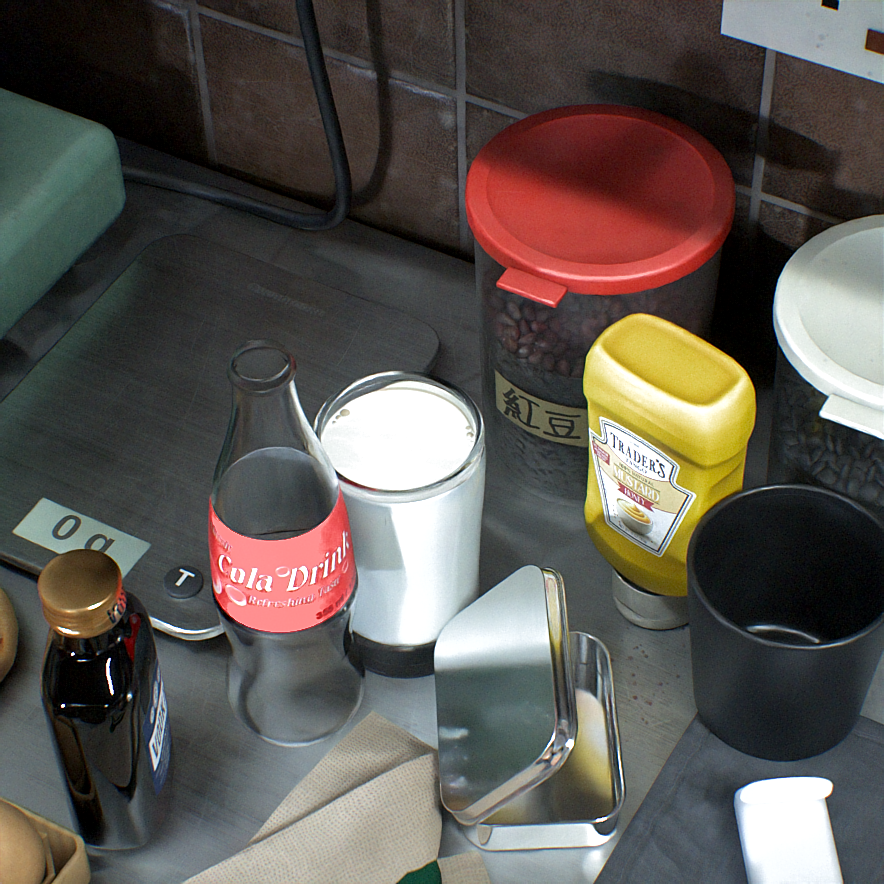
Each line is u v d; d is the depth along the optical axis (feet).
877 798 3.130
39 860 2.971
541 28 3.465
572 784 3.157
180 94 3.987
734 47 3.303
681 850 3.081
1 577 3.435
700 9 3.288
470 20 3.527
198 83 3.954
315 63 3.514
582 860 3.077
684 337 3.076
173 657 3.325
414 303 3.817
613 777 3.163
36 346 3.768
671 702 3.251
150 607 3.314
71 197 3.710
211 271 3.795
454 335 3.764
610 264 3.136
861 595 3.170
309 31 3.469
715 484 3.078
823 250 3.146
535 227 3.198
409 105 3.720
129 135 4.134
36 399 3.603
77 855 3.001
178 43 3.900
